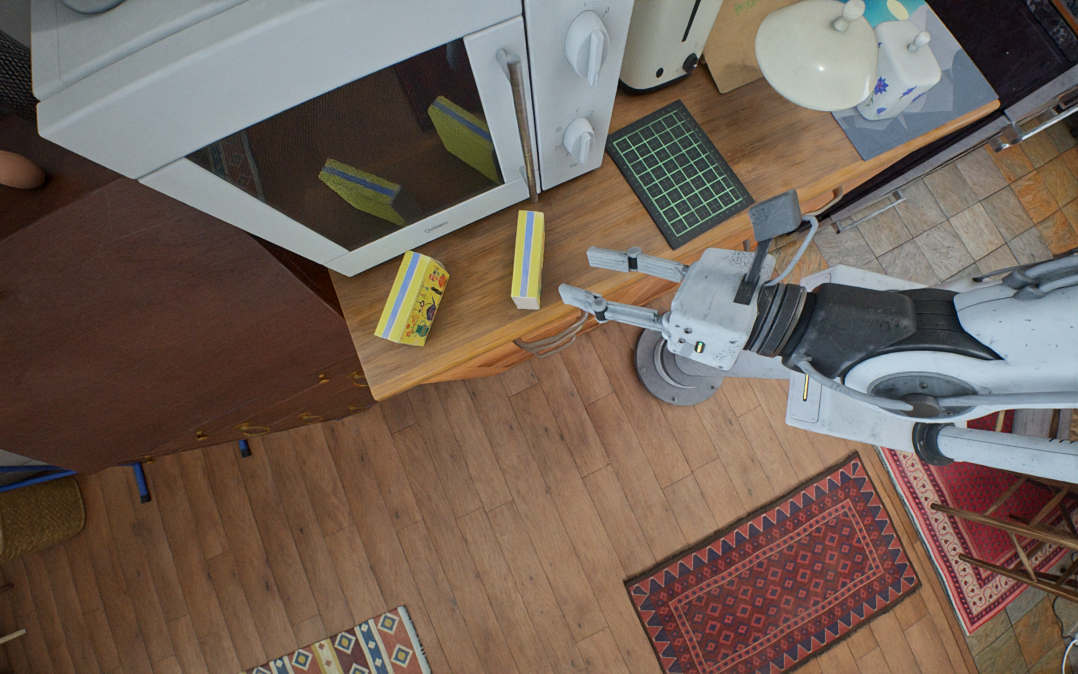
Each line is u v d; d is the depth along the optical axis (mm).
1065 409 1070
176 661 1109
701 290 212
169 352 413
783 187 421
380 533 1190
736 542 1170
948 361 127
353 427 1255
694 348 219
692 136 431
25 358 350
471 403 1268
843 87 315
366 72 188
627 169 423
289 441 1247
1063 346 101
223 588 1156
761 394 1264
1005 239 1366
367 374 385
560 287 298
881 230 1376
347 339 502
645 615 1132
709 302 203
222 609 1143
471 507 1205
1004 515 1165
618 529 1188
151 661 1107
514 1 187
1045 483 1085
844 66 306
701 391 1223
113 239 315
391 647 1119
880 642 1105
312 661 1110
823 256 1358
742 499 1200
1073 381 100
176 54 144
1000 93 587
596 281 402
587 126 308
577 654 1117
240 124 181
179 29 148
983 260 1350
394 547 1182
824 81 314
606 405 1263
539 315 395
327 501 1210
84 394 405
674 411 1257
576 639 1126
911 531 1170
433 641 1127
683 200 415
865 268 1347
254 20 147
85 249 311
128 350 391
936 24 467
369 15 163
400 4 164
